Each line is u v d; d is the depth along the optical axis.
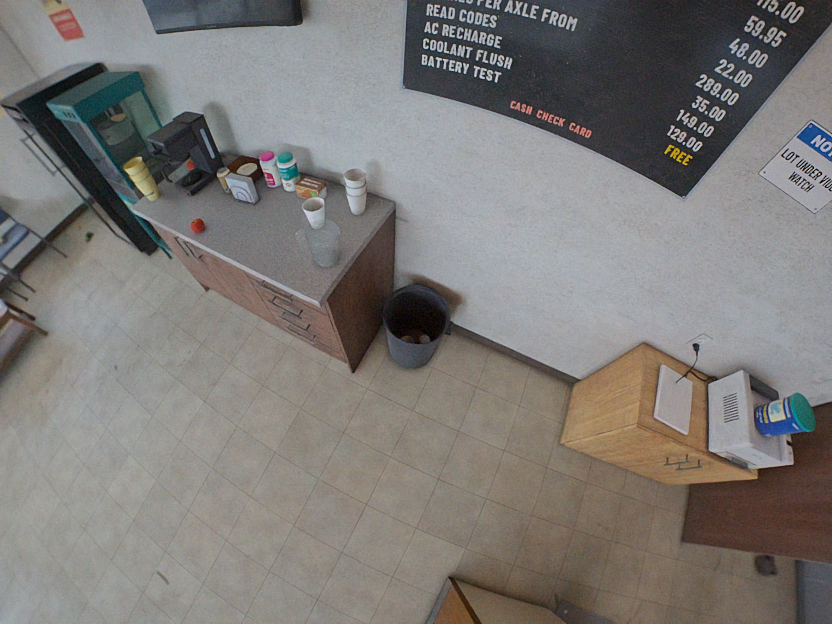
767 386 0.942
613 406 1.303
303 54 0.843
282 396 1.720
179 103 1.244
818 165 0.418
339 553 1.322
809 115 0.369
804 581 1.070
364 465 1.573
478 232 1.248
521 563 1.341
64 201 2.170
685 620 1.105
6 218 1.624
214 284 1.717
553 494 1.541
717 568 1.249
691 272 0.874
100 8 0.816
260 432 1.599
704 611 1.119
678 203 0.729
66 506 1.152
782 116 0.406
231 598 1.118
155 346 1.774
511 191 1.015
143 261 2.128
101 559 1.062
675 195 0.710
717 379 1.184
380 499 1.488
